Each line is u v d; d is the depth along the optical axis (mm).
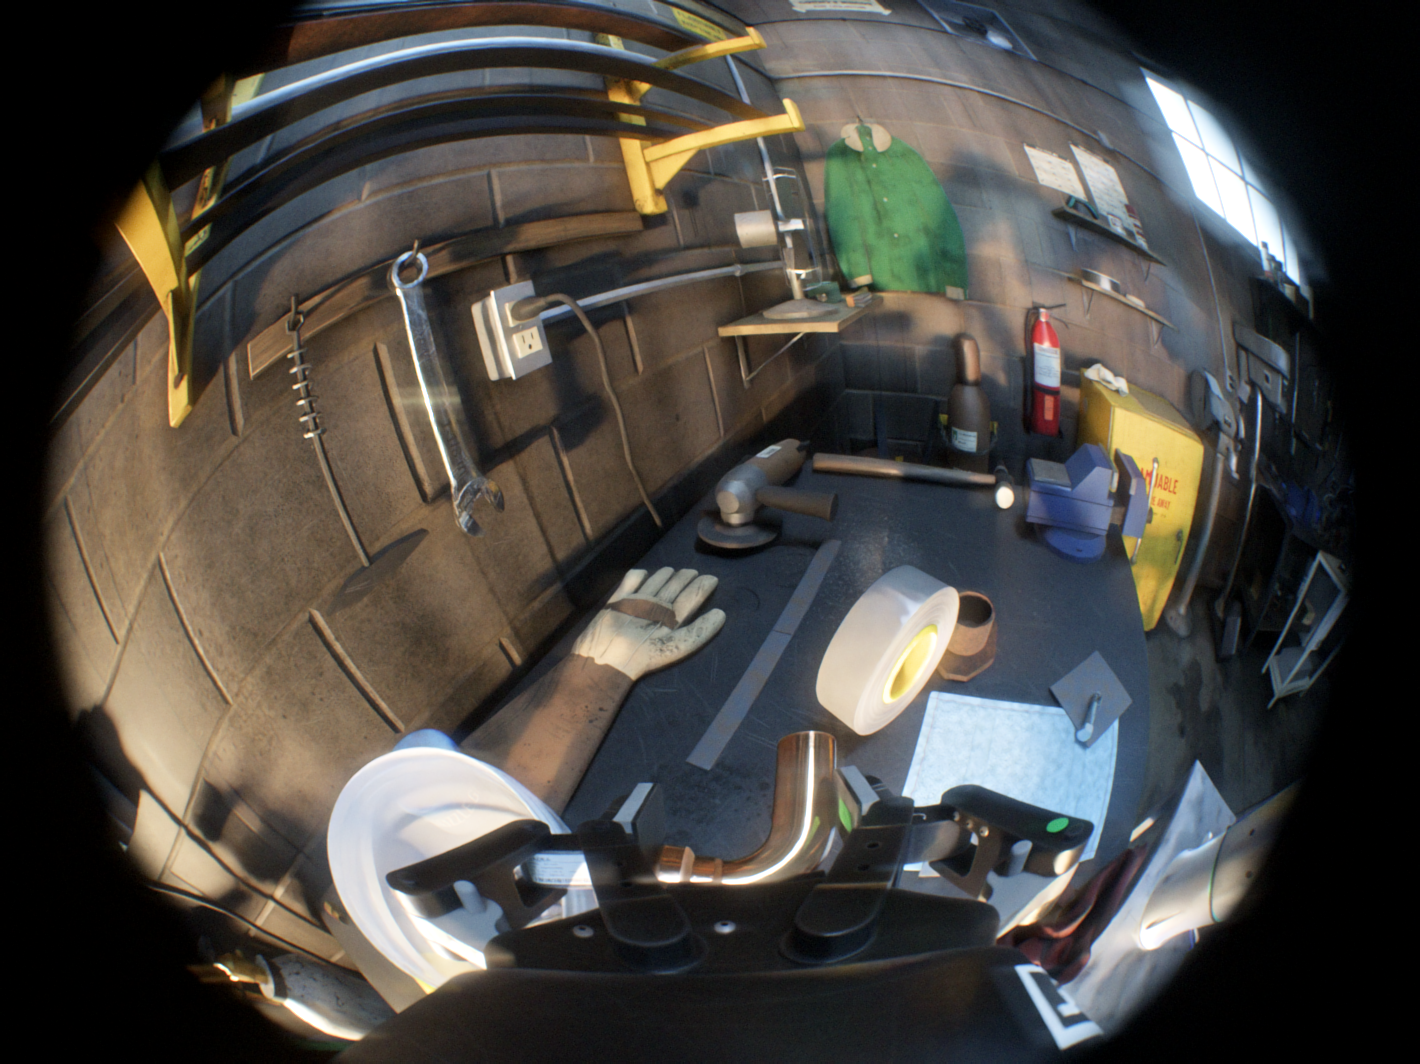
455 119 272
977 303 1237
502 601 554
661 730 416
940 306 1334
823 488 741
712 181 790
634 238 643
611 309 639
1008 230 959
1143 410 709
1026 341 1133
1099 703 249
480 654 529
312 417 257
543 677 474
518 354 454
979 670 373
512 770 363
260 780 173
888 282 1339
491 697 543
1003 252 1037
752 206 951
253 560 240
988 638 396
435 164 300
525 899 72
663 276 724
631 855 71
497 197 410
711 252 833
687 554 660
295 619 294
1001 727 308
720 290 883
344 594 306
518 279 486
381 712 391
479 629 524
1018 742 285
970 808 70
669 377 787
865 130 962
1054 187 644
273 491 262
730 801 335
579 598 676
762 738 387
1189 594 757
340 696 339
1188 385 594
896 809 84
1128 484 359
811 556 600
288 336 223
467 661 508
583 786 367
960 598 415
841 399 1693
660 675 478
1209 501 563
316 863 195
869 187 1132
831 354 1547
